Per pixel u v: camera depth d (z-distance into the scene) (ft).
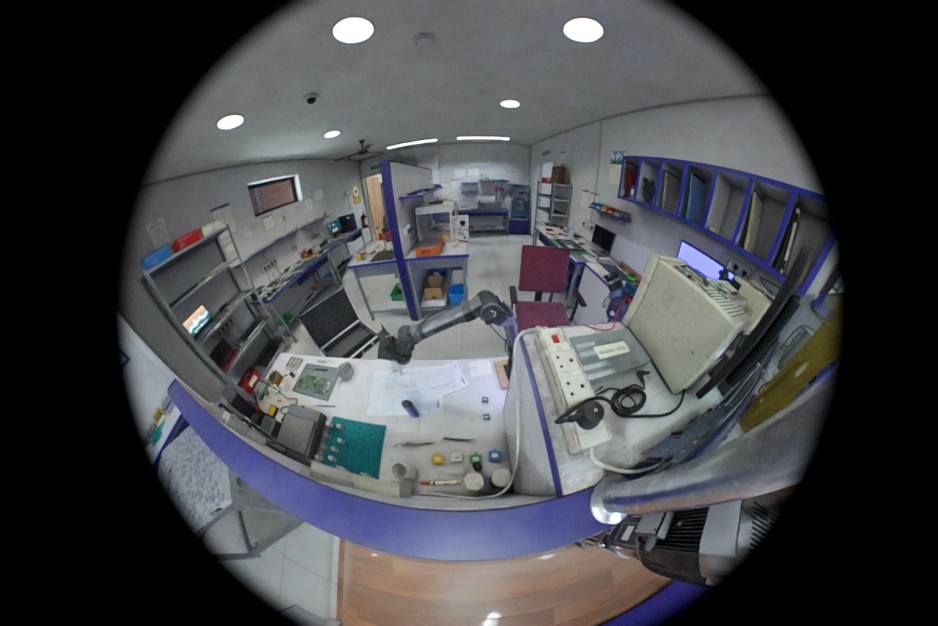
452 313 1.791
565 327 1.342
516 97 4.166
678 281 0.755
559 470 0.610
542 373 1.043
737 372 0.442
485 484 1.517
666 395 0.788
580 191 7.817
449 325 1.796
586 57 1.346
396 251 5.614
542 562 1.469
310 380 2.346
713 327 0.512
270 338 5.592
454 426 2.086
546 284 5.298
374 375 2.621
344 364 2.624
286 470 0.433
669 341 0.837
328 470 0.841
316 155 6.446
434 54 1.709
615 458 0.595
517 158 13.468
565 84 2.728
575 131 6.477
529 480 0.970
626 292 2.296
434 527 0.422
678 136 1.936
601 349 1.041
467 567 1.482
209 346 2.239
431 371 2.740
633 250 5.236
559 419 0.662
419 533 0.391
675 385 0.741
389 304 7.452
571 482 0.554
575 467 0.607
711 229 1.776
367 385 2.469
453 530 0.417
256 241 4.496
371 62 1.457
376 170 12.924
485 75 2.797
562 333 1.138
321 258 7.991
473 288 9.295
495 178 14.620
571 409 0.693
